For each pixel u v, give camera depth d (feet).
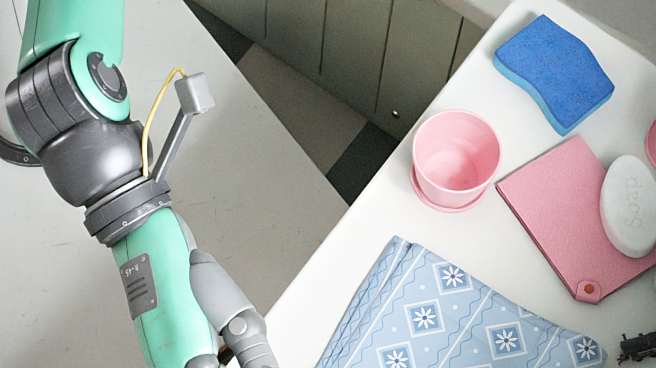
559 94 5.482
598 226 5.395
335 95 8.394
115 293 6.989
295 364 5.229
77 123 4.127
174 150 4.141
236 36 8.509
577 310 5.330
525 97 5.571
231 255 7.069
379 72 7.695
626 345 5.247
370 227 5.392
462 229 5.404
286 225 7.125
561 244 5.368
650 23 8.076
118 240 4.194
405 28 7.201
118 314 6.959
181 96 4.049
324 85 8.382
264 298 7.012
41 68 4.161
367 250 5.365
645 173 5.366
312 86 8.435
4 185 7.126
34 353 6.886
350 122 8.379
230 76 7.345
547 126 5.540
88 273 7.013
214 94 7.312
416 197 5.434
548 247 5.363
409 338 5.237
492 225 5.414
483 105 5.554
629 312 5.336
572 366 5.162
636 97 5.591
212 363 4.024
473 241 5.392
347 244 5.369
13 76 6.519
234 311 4.048
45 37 4.235
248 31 8.436
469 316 5.267
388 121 8.054
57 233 7.065
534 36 5.549
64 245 7.049
